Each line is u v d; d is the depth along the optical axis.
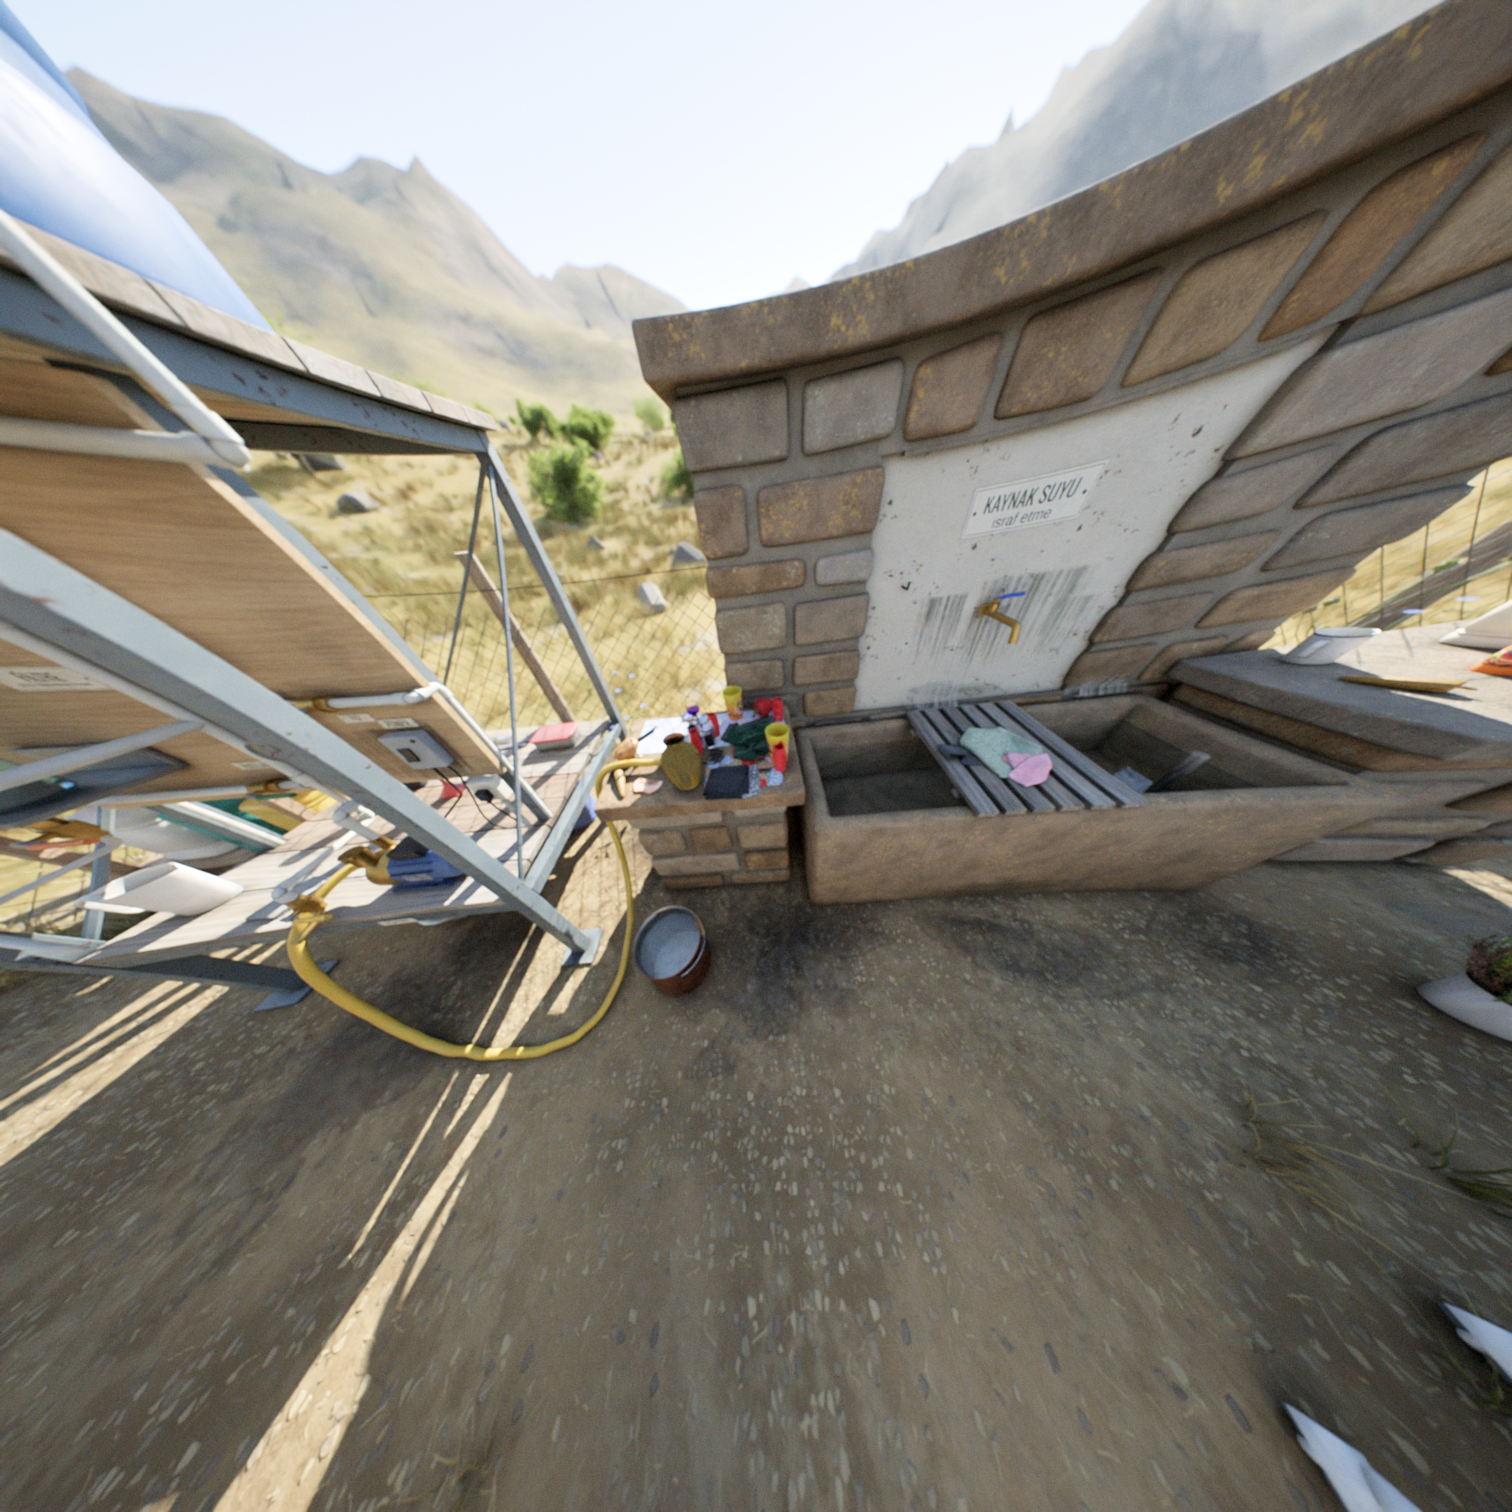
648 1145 0.961
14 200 0.621
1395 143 0.767
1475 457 1.043
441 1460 0.764
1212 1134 0.931
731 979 1.227
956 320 0.761
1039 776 1.057
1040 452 0.957
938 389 0.841
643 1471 0.735
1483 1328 0.792
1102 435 0.949
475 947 1.432
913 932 1.285
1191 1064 1.009
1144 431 0.954
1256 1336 0.787
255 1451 0.833
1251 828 1.056
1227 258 0.796
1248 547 1.114
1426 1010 1.109
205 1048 1.326
